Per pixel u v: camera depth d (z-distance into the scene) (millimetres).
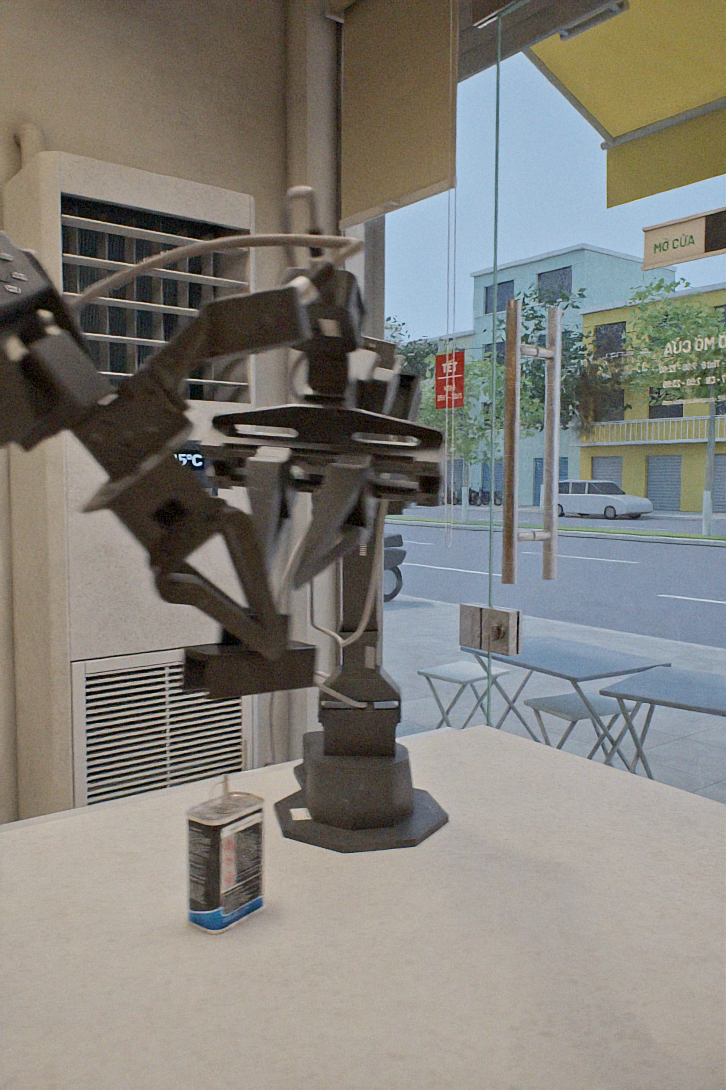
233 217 1991
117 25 2115
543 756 1316
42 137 1953
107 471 399
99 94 2099
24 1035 654
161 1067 619
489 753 1329
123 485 350
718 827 1050
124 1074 611
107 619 1867
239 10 2310
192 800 1131
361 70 2268
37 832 1027
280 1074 612
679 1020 675
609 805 1119
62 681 1826
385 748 1056
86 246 1960
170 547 381
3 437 392
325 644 2483
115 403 400
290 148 2409
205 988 715
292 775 1228
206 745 2036
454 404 2081
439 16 2032
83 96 2076
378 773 1017
